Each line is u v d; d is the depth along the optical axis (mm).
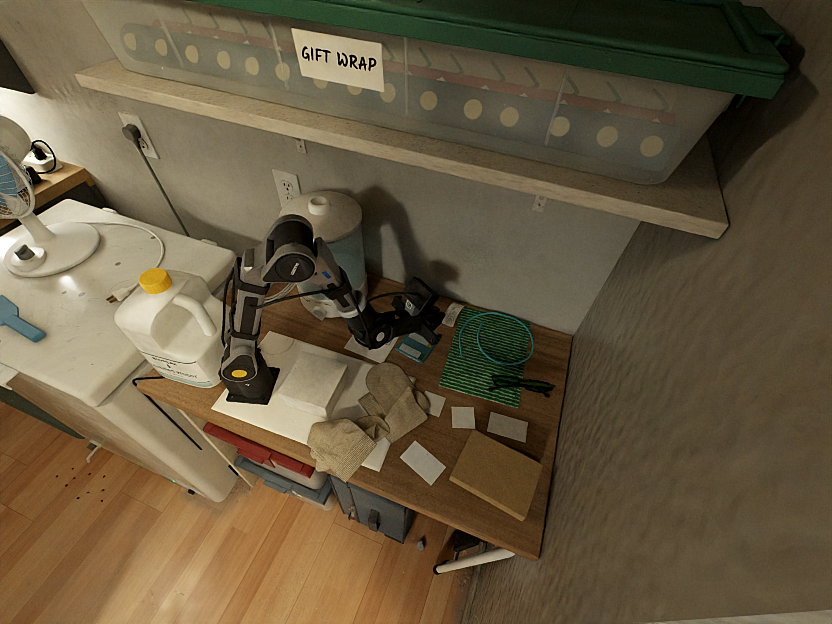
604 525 462
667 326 464
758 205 356
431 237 922
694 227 404
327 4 391
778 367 269
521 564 778
